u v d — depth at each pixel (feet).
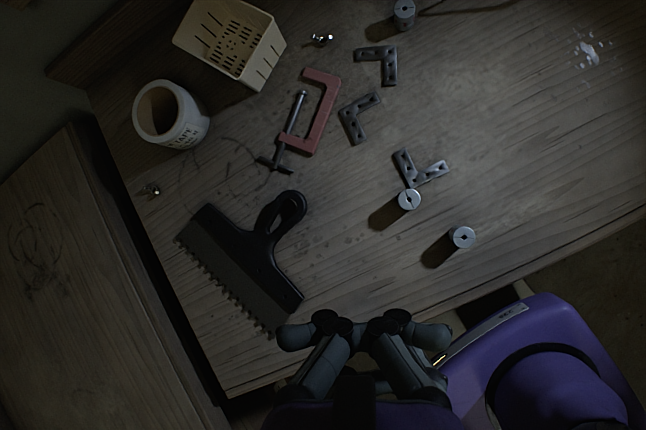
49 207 2.287
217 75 1.915
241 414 3.888
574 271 4.043
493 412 1.523
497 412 1.441
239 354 2.000
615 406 1.078
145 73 2.027
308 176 1.830
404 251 1.738
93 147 2.297
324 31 1.756
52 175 2.262
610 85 1.447
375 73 1.711
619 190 1.473
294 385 0.515
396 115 1.702
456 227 1.589
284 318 1.897
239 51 1.862
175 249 2.055
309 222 1.846
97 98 2.127
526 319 1.482
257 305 1.931
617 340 3.946
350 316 1.827
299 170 1.839
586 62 1.467
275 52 1.815
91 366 2.294
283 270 1.900
